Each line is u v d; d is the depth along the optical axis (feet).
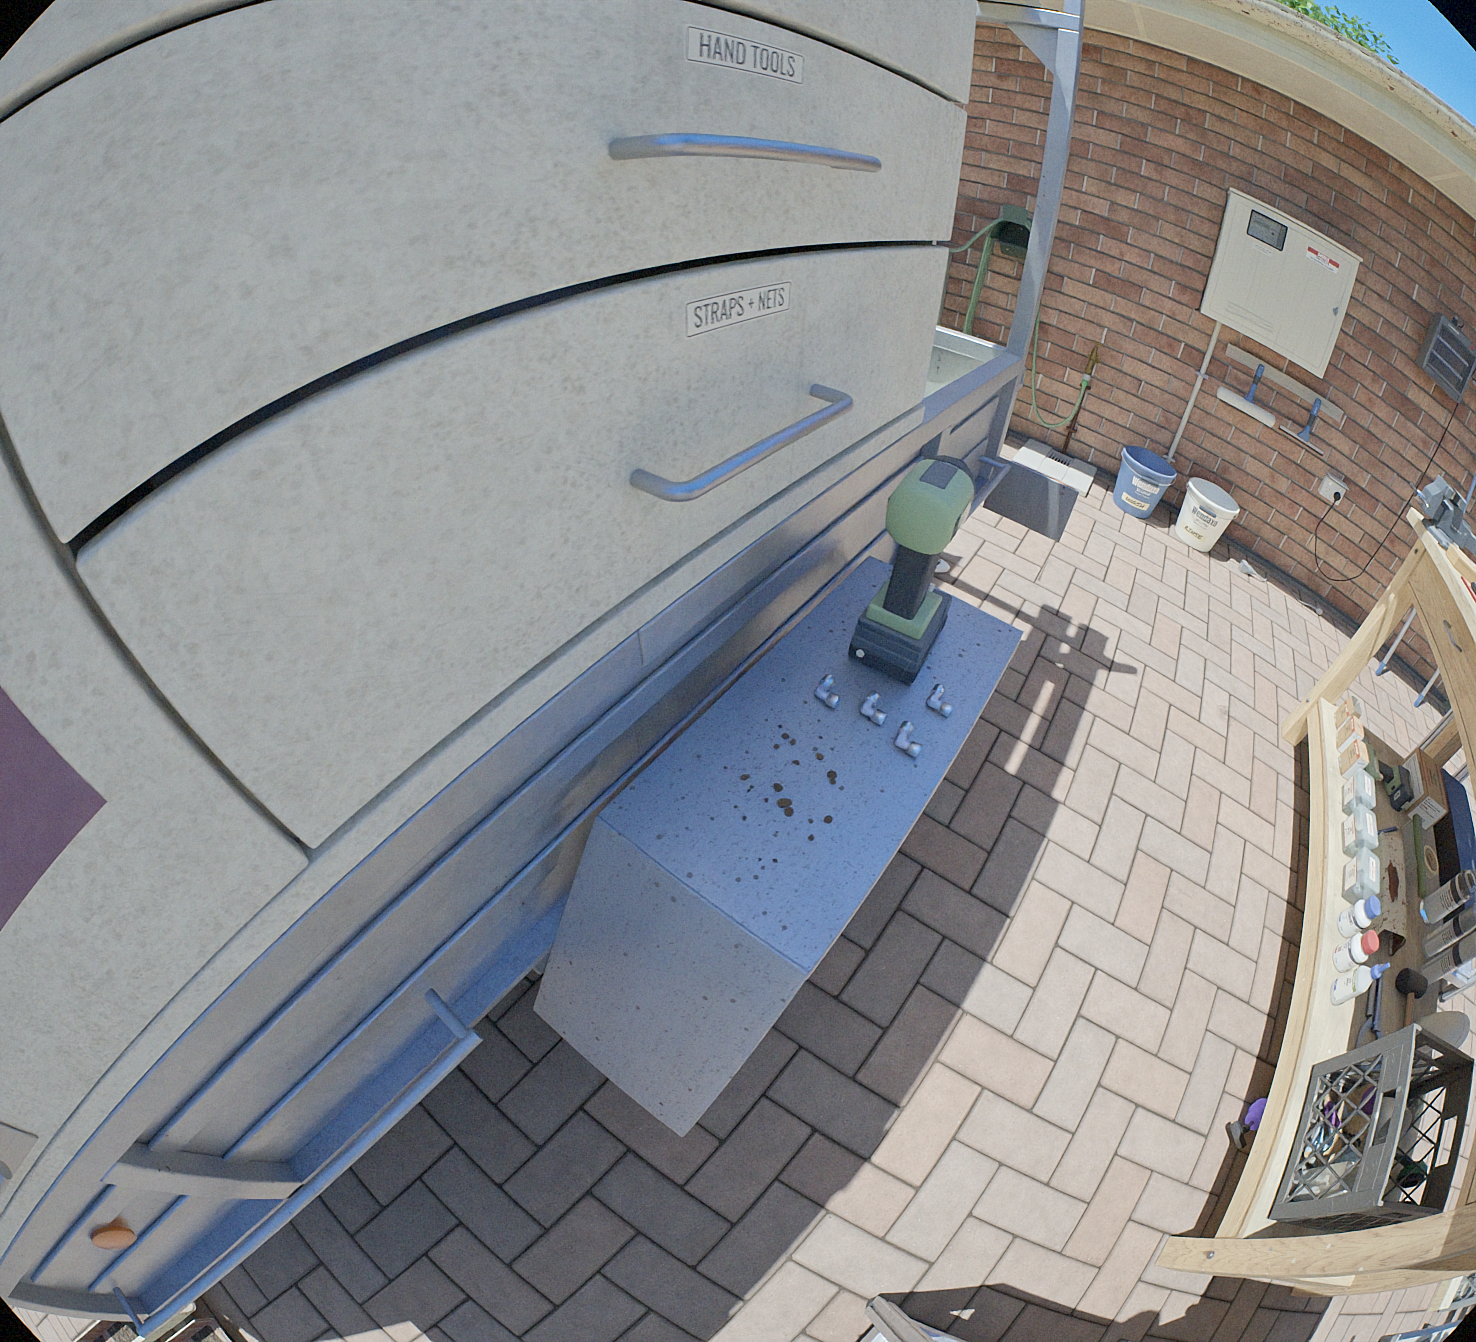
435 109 0.413
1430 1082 1.152
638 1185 2.447
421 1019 1.491
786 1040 3.087
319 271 0.449
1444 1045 1.061
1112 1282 1.738
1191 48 2.629
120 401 0.326
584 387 0.888
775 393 1.337
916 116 1.094
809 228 1.083
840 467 1.837
